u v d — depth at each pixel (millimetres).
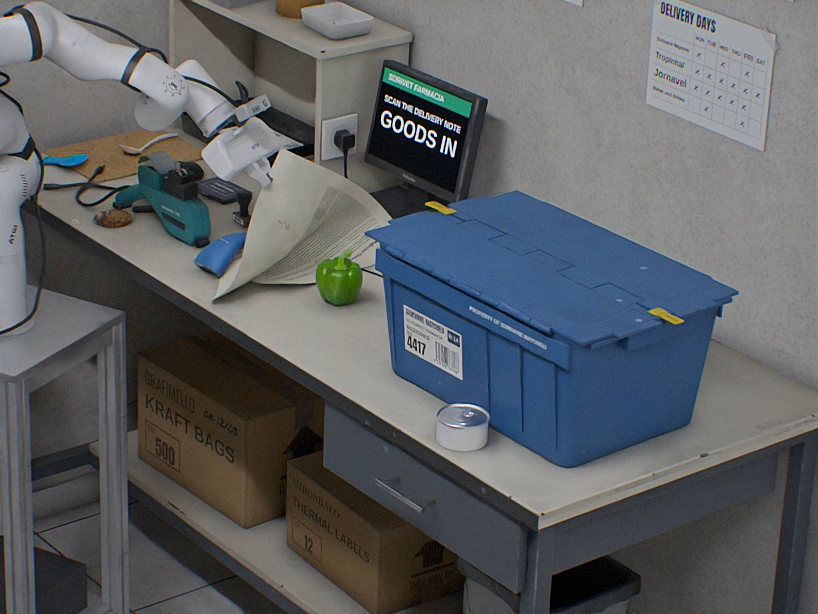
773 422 4031
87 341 4517
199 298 4412
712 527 4465
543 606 3841
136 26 5167
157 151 5091
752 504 4363
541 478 3819
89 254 5302
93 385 5437
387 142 4781
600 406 3826
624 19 4340
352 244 4587
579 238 4076
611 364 3797
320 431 5063
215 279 4494
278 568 4882
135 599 5159
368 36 4807
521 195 4250
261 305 4393
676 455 3908
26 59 4234
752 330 4258
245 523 5015
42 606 4692
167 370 5112
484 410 3930
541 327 3749
